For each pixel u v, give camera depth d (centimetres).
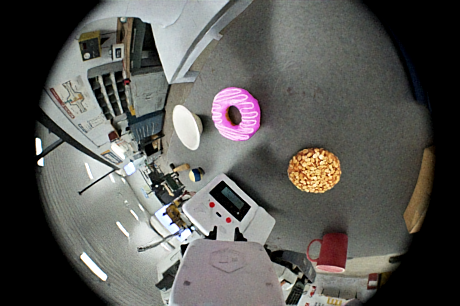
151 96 160.6
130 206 803.1
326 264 11.6
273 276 5.4
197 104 26.6
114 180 764.5
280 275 68.9
